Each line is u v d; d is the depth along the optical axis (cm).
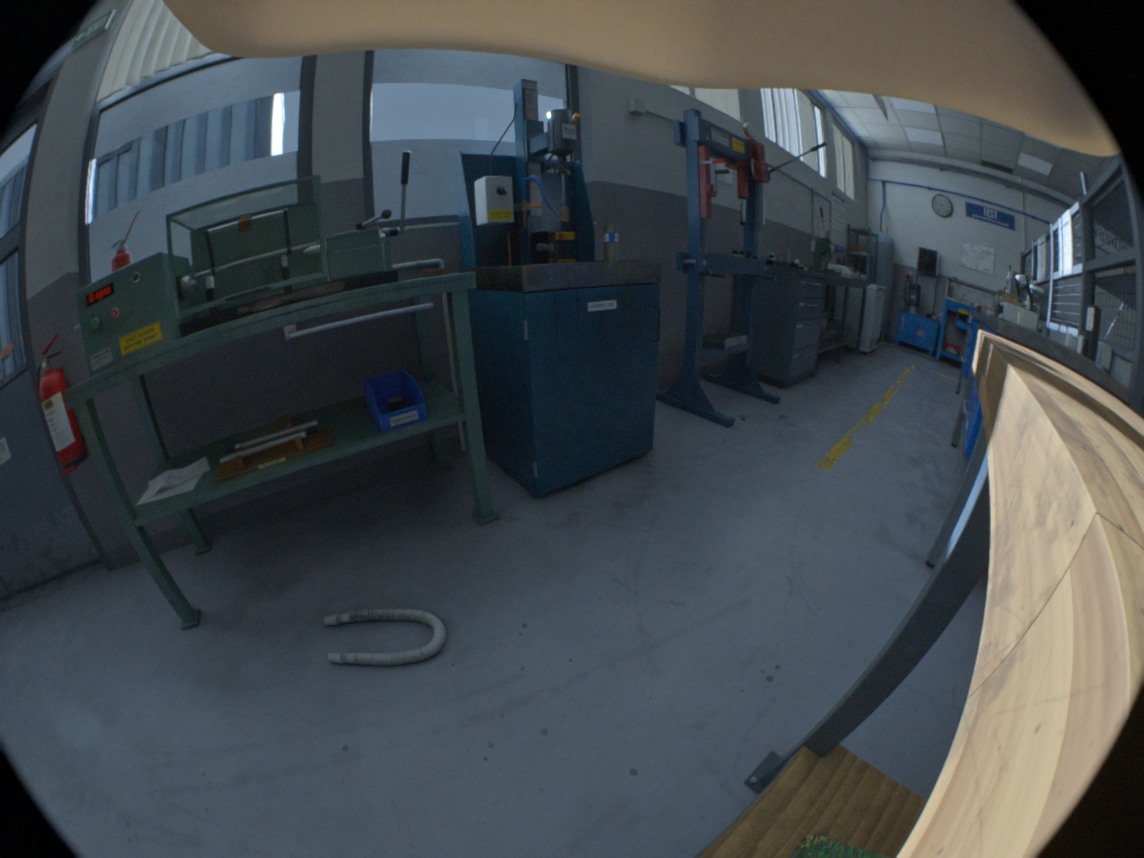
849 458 167.0
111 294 50.7
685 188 210.6
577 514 143.8
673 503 146.5
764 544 120.9
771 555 115.7
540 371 130.5
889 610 84.5
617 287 136.2
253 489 135.2
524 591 110.8
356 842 42.2
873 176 388.9
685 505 144.8
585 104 159.3
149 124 56.8
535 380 130.7
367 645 90.7
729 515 137.1
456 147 144.2
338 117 102.2
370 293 91.3
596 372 144.5
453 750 66.1
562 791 58.0
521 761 64.5
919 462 156.6
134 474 97.7
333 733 65.4
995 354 12.2
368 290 90.7
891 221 398.2
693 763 60.7
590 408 149.0
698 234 180.3
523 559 123.2
